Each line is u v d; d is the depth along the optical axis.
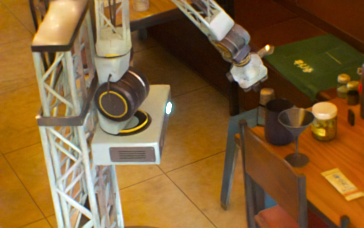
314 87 3.687
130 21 3.787
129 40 2.495
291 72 3.814
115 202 2.934
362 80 2.880
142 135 2.578
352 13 3.844
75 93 2.437
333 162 2.753
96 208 2.643
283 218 2.934
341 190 2.608
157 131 2.590
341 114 2.994
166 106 2.735
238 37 2.437
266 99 3.428
